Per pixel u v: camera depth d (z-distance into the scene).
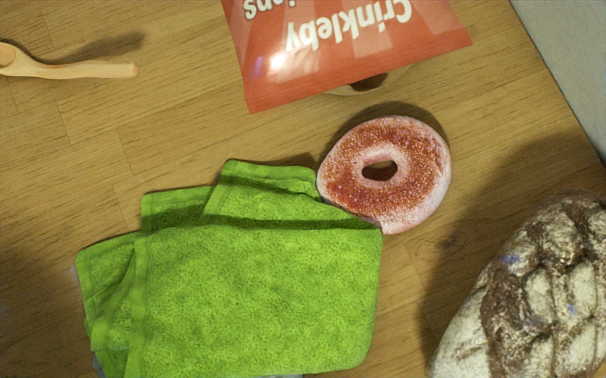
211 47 0.725
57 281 0.664
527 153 0.683
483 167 0.681
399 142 0.662
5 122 0.709
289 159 0.689
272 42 0.518
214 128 0.700
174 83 0.715
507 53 0.712
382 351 0.637
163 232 0.635
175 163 0.692
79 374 0.640
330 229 0.637
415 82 0.707
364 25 0.520
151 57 0.724
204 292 0.594
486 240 0.661
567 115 0.692
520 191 0.673
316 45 0.518
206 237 0.626
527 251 0.551
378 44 0.528
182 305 0.588
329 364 0.605
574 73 0.674
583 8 0.623
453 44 0.533
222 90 0.711
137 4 0.741
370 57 0.531
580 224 0.567
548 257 0.555
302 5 0.515
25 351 0.647
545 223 0.564
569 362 0.538
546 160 0.681
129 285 0.616
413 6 0.524
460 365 0.538
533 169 0.679
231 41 0.726
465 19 0.724
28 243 0.675
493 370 0.534
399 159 0.661
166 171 0.690
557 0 0.655
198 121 0.703
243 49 0.528
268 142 0.695
